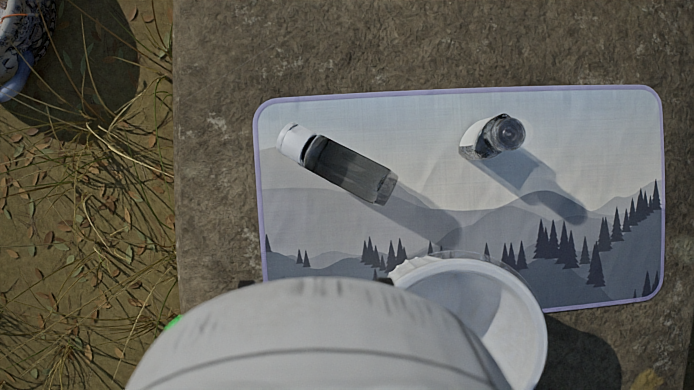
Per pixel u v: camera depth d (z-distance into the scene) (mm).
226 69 344
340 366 60
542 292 350
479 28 341
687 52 341
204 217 350
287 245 349
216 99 345
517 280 239
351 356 62
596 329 354
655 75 343
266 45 343
